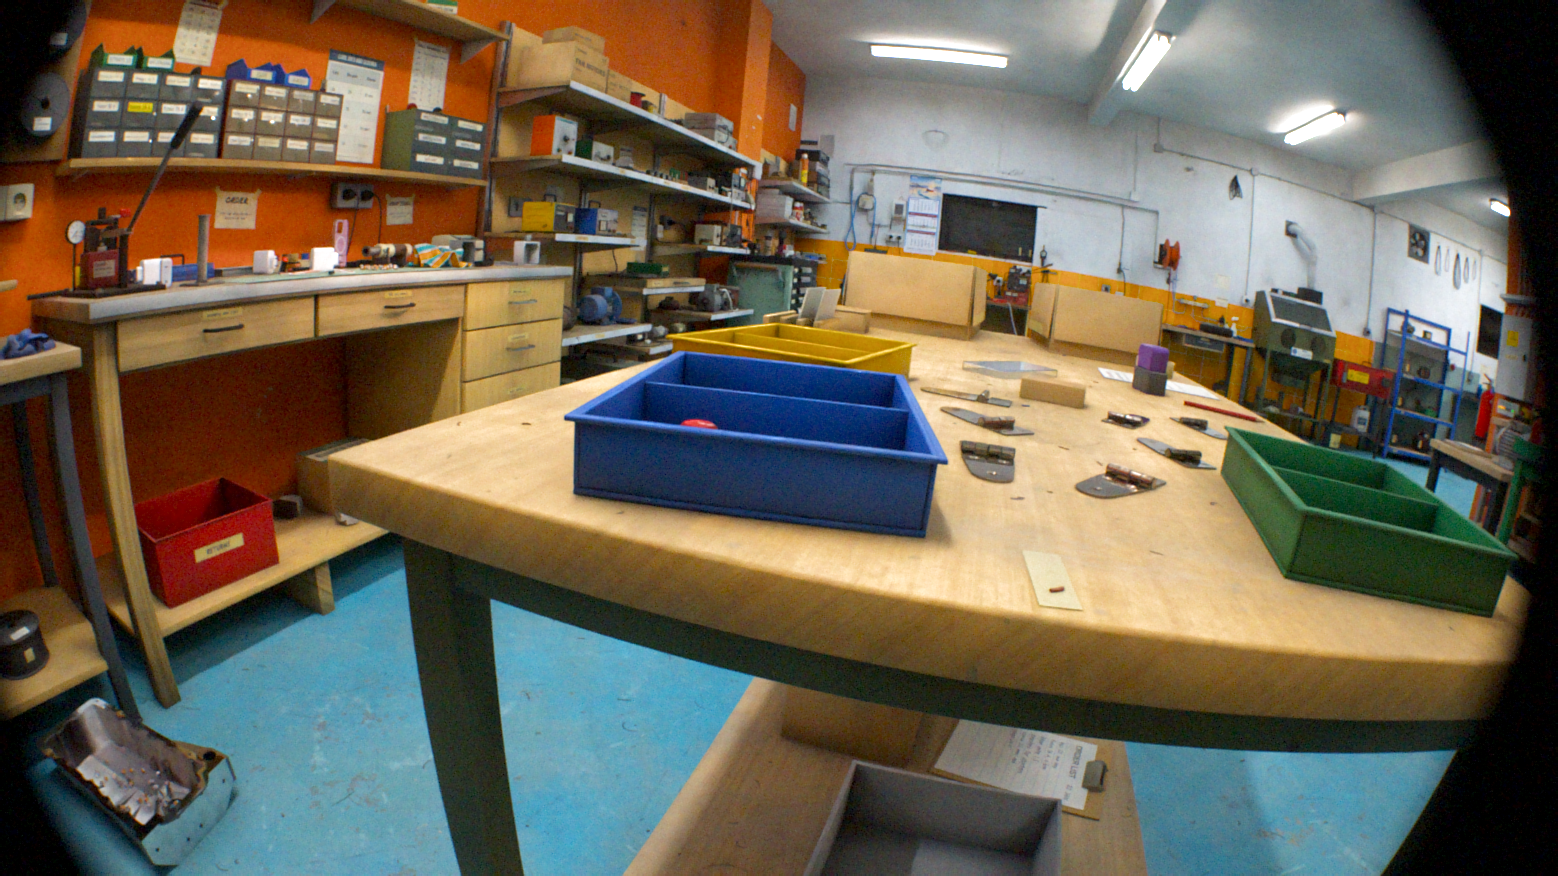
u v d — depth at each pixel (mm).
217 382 1694
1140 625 246
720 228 4445
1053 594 272
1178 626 244
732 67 4785
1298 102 4070
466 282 1960
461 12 2329
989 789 860
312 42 1714
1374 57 2682
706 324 5251
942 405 666
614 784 1233
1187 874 955
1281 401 5761
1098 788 984
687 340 655
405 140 2114
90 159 999
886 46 5548
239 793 946
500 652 1631
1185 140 5885
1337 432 5143
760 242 5855
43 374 766
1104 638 247
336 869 863
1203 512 395
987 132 6565
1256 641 228
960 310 1372
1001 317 6863
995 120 6510
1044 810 835
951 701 306
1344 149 4653
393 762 1167
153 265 1180
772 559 293
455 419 461
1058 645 253
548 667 1601
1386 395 5055
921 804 898
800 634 287
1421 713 197
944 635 267
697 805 964
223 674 1270
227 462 1767
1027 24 4410
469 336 2033
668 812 942
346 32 1834
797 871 842
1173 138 5926
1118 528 358
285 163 1618
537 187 3083
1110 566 305
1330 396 5816
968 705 304
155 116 1154
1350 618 241
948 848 883
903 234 7037
